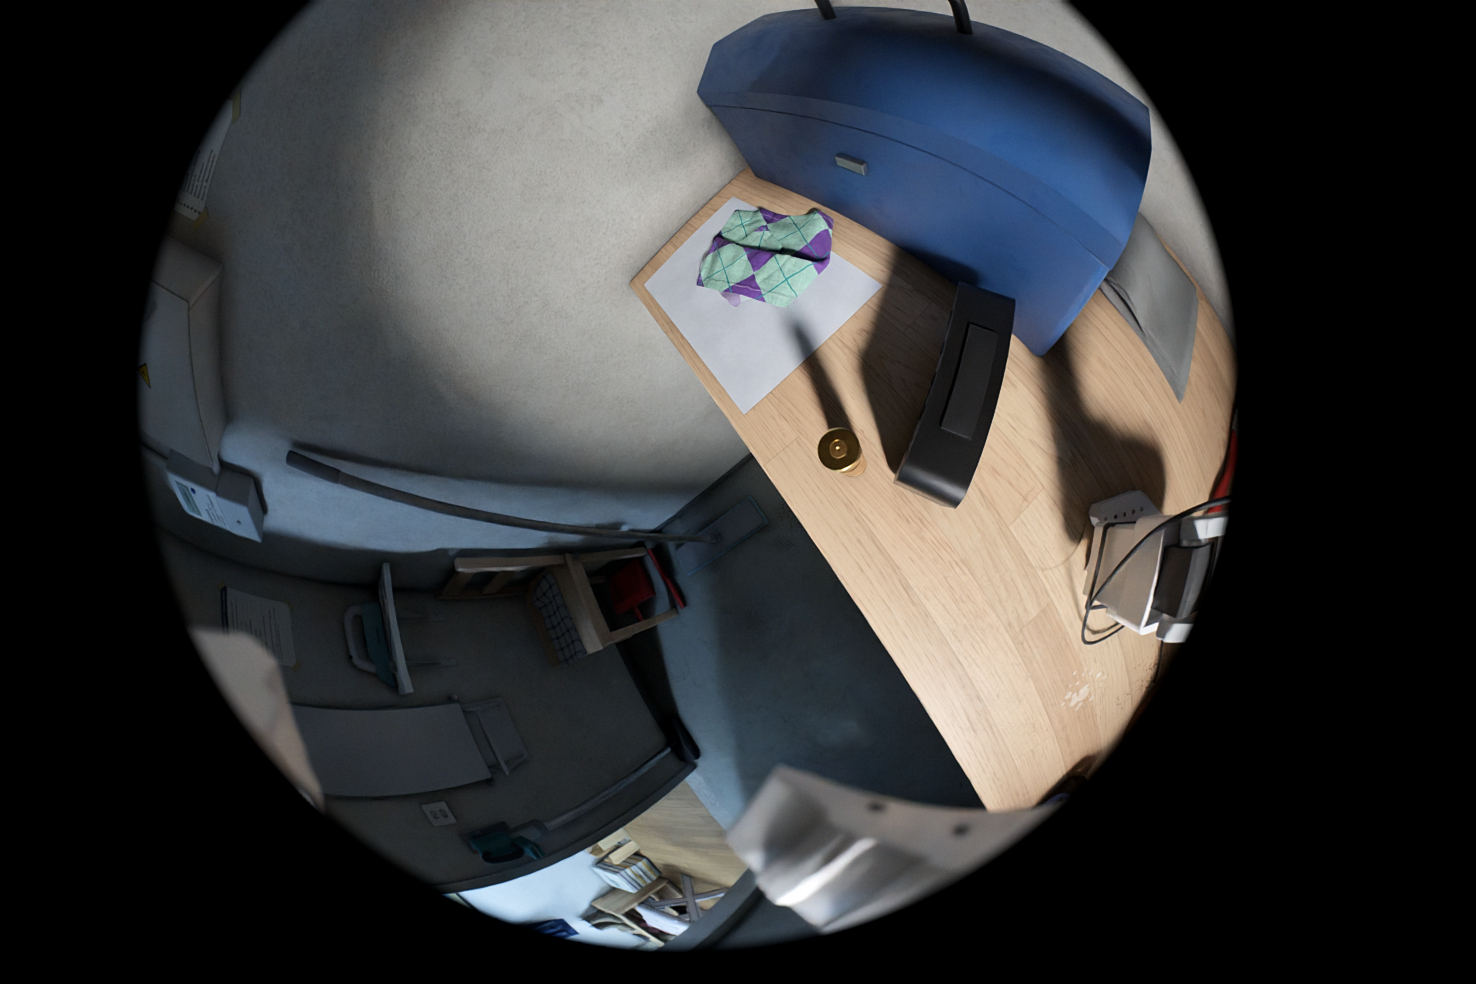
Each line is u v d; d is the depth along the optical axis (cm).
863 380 22.9
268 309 15.6
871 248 24.8
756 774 73.6
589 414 60.4
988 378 12.2
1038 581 11.2
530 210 30.2
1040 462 13.5
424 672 57.9
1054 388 13.7
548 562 94.3
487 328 37.8
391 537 54.4
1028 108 5.0
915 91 9.7
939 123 9.6
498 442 53.4
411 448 43.1
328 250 18.5
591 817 45.5
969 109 7.8
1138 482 6.9
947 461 12.8
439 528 61.6
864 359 23.3
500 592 98.4
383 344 30.1
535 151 25.6
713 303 33.4
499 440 53.2
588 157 28.8
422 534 59.8
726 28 21.2
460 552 73.7
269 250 12.3
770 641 95.4
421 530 58.6
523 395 49.1
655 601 125.9
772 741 78.2
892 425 20.9
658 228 39.9
